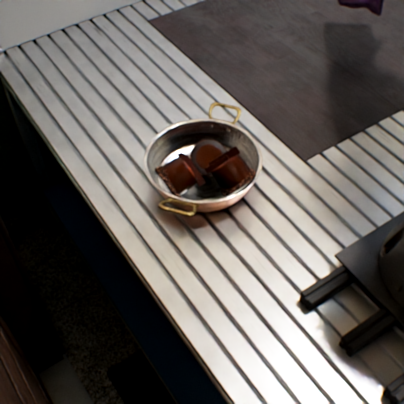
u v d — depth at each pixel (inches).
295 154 48.60
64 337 69.20
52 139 49.67
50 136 49.93
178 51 57.95
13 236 79.51
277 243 41.93
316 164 47.14
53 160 75.63
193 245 41.95
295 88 53.56
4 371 27.74
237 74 55.10
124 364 66.61
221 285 39.66
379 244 39.95
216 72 55.36
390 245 39.15
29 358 62.87
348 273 38.70
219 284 39.72
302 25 60.66
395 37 59.08
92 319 70.79
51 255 77.28
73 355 67.63
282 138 49.10
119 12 63.79
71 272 75.43
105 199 45.01
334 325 37.46
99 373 66.10
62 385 64.96
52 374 65.85
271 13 62.30
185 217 43.68
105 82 54.81
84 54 58.75
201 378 56.18
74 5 60.12
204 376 56.31
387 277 37.43
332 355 36.06
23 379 37.30
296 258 41.60
